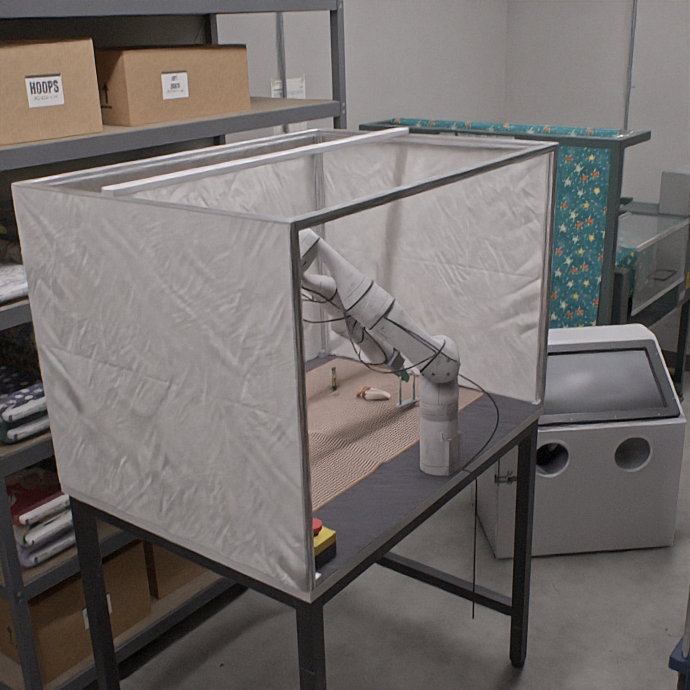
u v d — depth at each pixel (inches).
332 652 113.94
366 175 104.37
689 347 196.16
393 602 123.26
